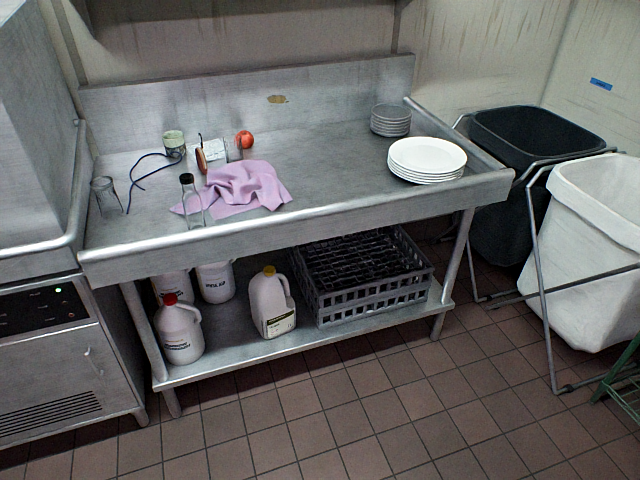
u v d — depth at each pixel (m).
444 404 1.767
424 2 1.744
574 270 1.667
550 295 1.811
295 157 1.625
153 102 1.585
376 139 1.744
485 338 2.030
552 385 1.788
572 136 1.998
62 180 1.147
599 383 1.698
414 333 2.053
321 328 1.735
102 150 1.628
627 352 1.552
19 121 0.925
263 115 1.753
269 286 1.574
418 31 1.810
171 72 1.592
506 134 2.230
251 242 1.217
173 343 1.522
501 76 2.083
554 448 1.627
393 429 1.685
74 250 1.123
